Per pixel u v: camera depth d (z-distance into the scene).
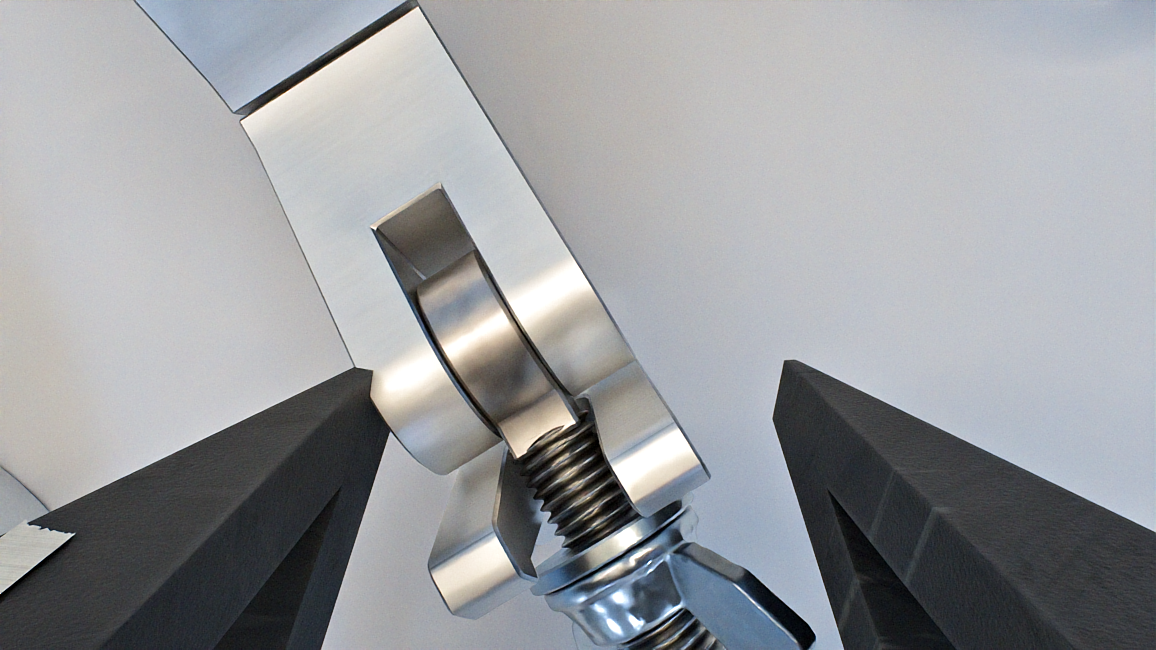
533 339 0.097
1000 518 0.064
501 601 0.086
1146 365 0.195
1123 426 0.196
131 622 0.053
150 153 0.196
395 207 0.104
